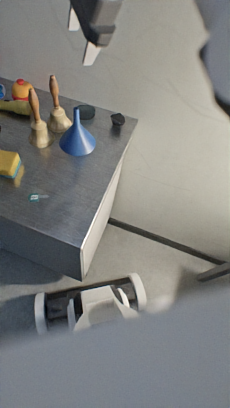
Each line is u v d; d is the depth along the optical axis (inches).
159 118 27.64
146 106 26.94
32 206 20.72
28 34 24.99
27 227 19.72
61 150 24.77
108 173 23.51
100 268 52.68
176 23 19.26
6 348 2.75
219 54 6.44
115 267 53.07
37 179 22.41
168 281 52.23
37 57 26.95
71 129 23.32
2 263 51.63
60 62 26.36
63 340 2.77
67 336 2.83
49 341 2.78
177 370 2.22
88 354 2.53
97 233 38.01
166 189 38.79
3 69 30.37
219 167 30.48
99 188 22.38
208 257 53.59
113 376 2.23
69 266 35.32
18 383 2.28
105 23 13.48
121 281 44.12
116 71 24.74
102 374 2.27
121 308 20.63
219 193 34.69
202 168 31.76
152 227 52.67
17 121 26.77
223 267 42.93
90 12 12.77
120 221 56.06
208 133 26.84
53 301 40.70
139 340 2.64
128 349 2.53
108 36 13.74
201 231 45.96
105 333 2.80
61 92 29.94
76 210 20.84
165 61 22.06
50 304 40.40
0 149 24.19
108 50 23.21
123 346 2.58
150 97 25.79
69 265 34.59
